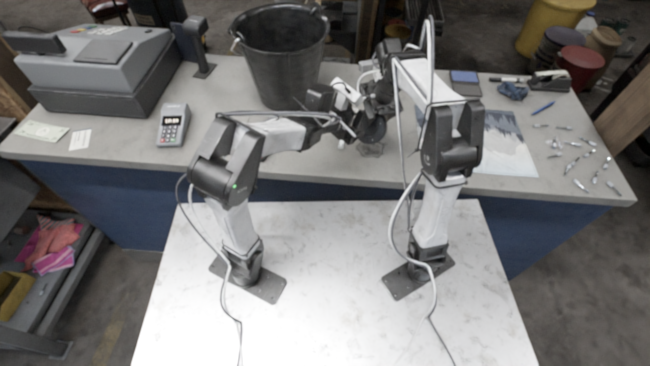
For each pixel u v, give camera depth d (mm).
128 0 2396
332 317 768
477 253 876
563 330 1636
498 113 1184
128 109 1085
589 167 1041
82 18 3321
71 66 986
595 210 1077
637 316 1686
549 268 1831
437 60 3032
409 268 809
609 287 1774
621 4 3819
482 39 3275
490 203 1092
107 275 1744
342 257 859
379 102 861
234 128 540
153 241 1572
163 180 1135
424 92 602
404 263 843
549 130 1139
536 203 1071
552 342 1601
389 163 1030
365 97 853
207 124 1114
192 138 1073
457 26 3417
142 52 1079
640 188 2189
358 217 933
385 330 754
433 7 2419
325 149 1059
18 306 1432
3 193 1234
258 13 1084
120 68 981
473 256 870
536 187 988
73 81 1032
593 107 2683
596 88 2838
